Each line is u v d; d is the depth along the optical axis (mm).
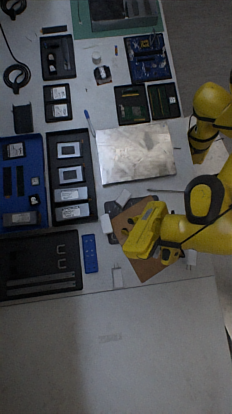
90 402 701
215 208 412
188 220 454
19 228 794
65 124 875
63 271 770
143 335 739
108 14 971
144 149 841
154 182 837
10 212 804
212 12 2000
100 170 824
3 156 835
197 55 1914
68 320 744
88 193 822
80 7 978
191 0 2021
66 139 860
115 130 853
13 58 927
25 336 732
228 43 1942
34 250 781
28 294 754
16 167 833
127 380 714
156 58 927
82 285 747
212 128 832
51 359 721
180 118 888
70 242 788
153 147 843
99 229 801
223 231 409
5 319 741
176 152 861
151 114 881
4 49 934
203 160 1060
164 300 760
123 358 725
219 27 1971
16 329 736
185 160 856
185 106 1821
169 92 906
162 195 829
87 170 839
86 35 951
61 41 913
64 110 874
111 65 928
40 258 776
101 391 707
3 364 716
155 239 552
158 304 758
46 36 926
